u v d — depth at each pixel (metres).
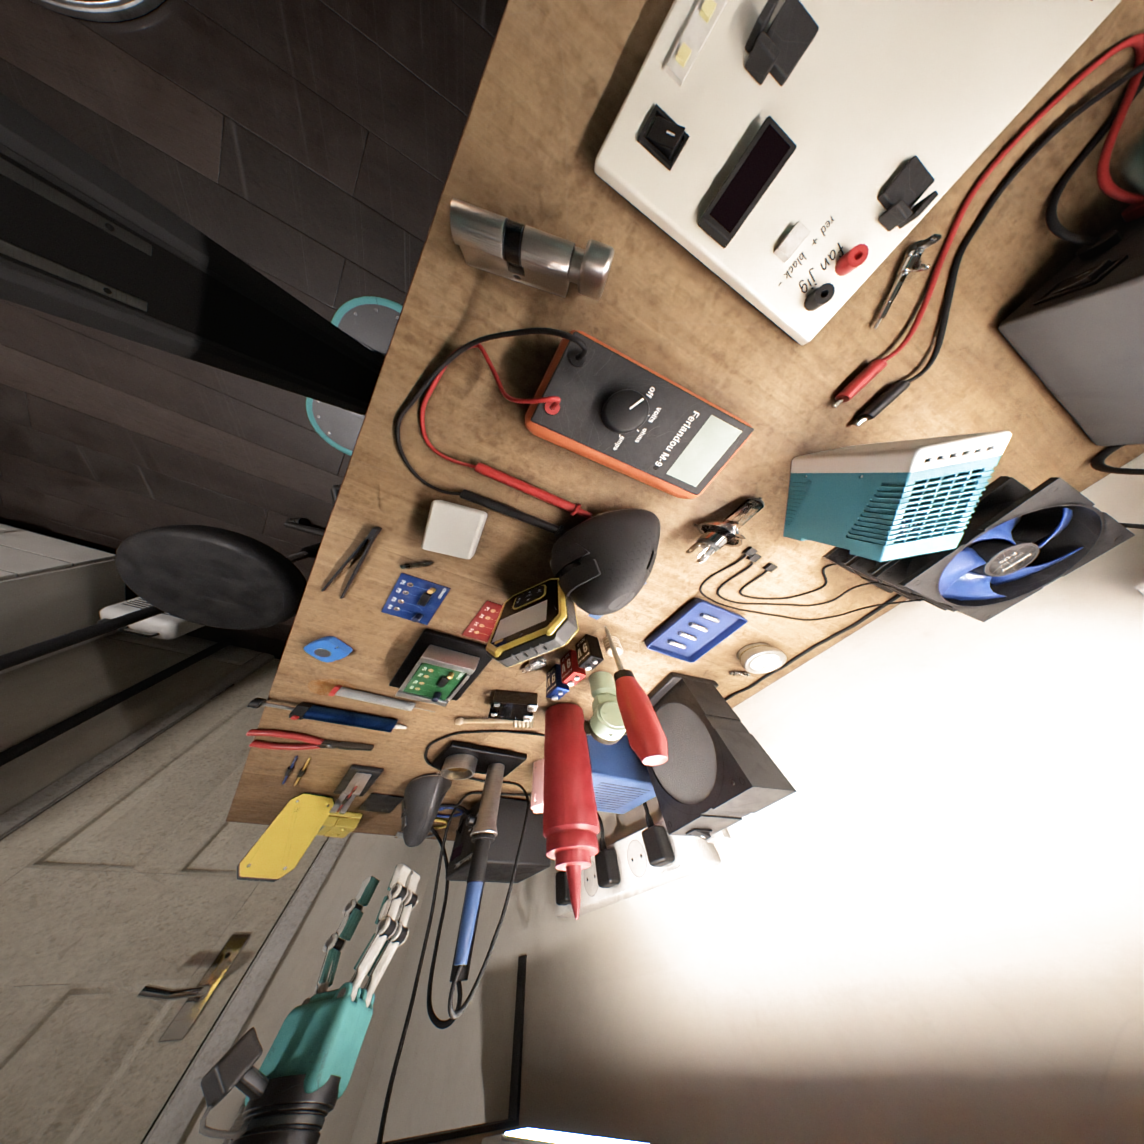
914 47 0.132
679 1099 0.265
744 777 0.247
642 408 0.177
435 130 0.620
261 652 1.375
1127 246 0.158
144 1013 0.600
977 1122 0.170
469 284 0.173
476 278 0.172
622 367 0.173
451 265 0.168
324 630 0.306
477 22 0.557
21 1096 0.502
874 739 0.292
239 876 0.385
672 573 0.293
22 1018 0.550
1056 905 0.184
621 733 0.289
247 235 0.684
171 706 1.060
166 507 1.001
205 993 0.621
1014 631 0.258
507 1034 0.433
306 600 0.285
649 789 0.367
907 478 0.165
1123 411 0.207
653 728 0.185
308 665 0.332
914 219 0.161
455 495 0.239
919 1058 0.192
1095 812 0.190
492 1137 0.230
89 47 0.549
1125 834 0.180
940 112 0.142
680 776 0.307
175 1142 0.512
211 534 0.540
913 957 0.213
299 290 0.738
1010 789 0.218
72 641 0.736
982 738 0.241
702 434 0.195
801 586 0.311
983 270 0.183
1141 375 0.183
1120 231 0.165
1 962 0.584
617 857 0.412
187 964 0.660
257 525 1.053
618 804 0.386
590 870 0.436
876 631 0.340
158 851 0.777
